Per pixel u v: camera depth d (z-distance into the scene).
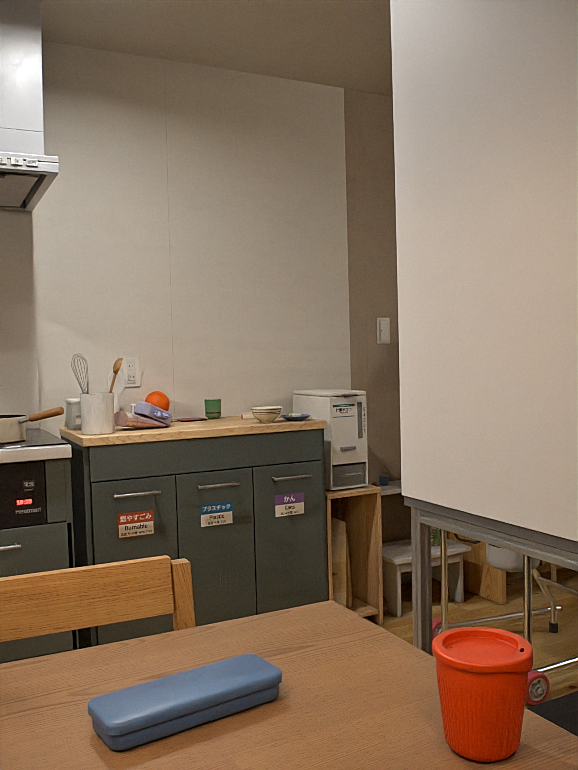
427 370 1.479
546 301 1.188
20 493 2.086
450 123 1.382
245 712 0.804
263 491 2.634
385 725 0.767
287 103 3.136
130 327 2.850
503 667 0.664
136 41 2.711
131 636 2.424
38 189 2.330
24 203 2.612
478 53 1.304
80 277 2.758
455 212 1.381
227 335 3.035
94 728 0.759
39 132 2.337
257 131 3.076
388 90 3.301
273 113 3.107
